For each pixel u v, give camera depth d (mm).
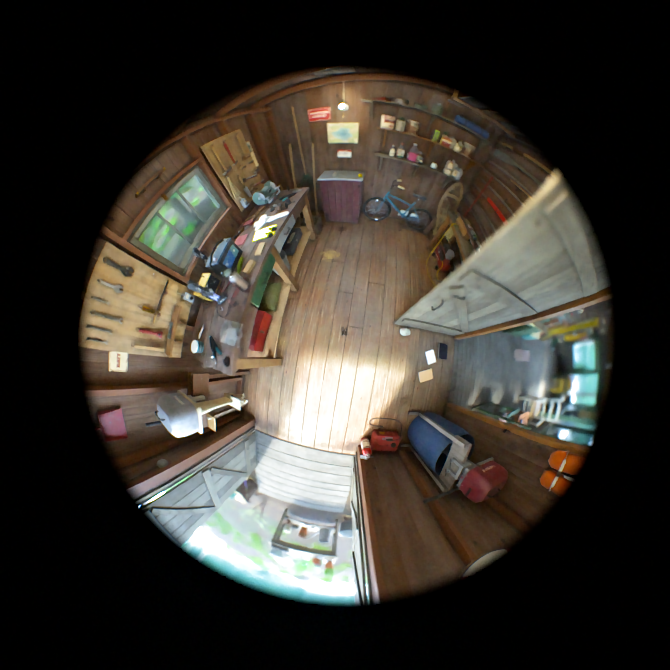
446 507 426
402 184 1325
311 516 1167
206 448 624
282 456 1421
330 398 1577
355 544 346
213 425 787
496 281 466
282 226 968
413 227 1966
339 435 1496
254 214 993
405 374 1619
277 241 1007
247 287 838
